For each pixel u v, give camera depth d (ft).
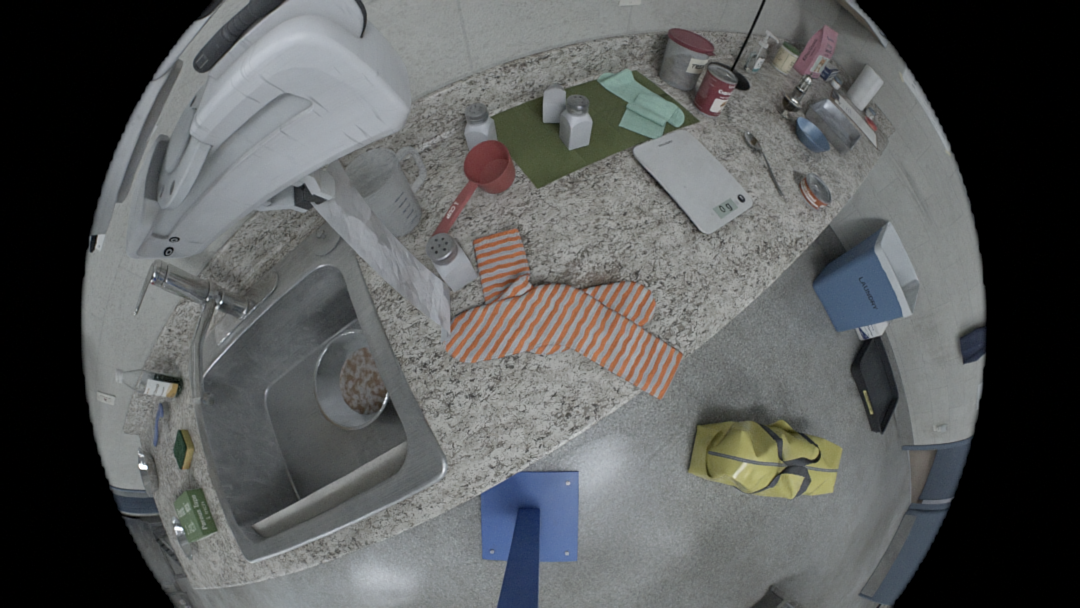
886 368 3.731
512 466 1.227
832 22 1.304
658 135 1.640
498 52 1.365
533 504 3.797
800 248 1.438
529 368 1.328
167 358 1.280
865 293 3.207
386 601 3.403
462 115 1.623
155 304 0.984
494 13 1.101
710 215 1.430
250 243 1.362
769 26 1.645
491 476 1.218
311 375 2.077
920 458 3.078
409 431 1.265
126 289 0.661
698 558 3.469
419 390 1.318
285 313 1.605
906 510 2.737
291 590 3.307
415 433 1.262
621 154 1.610
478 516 3.807
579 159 1.601
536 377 1.317
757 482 2.834
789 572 3.146
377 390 2.030
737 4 1.342
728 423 3.531
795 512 3.476
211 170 0.229
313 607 3.244
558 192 1.548
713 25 1.611
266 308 1.456
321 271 1.554
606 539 3.659
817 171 1.610
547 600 3.432
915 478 2.953
